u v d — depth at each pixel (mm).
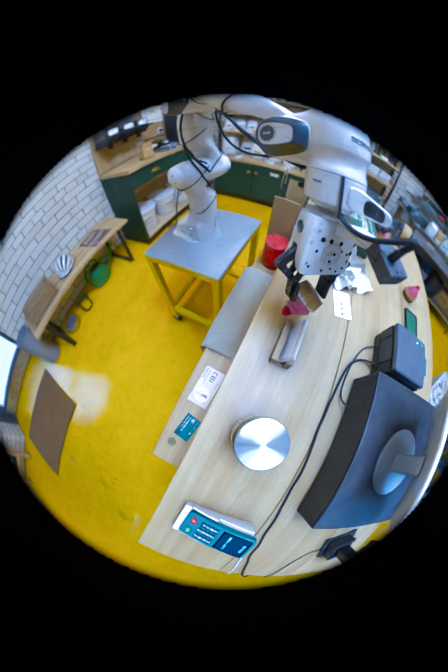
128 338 1350
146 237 1587
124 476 1000
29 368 1202
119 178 909
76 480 908
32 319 812
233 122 174
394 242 113
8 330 716
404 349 307
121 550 639
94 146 512
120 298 1466
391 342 338
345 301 454
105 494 913
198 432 346
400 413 261
